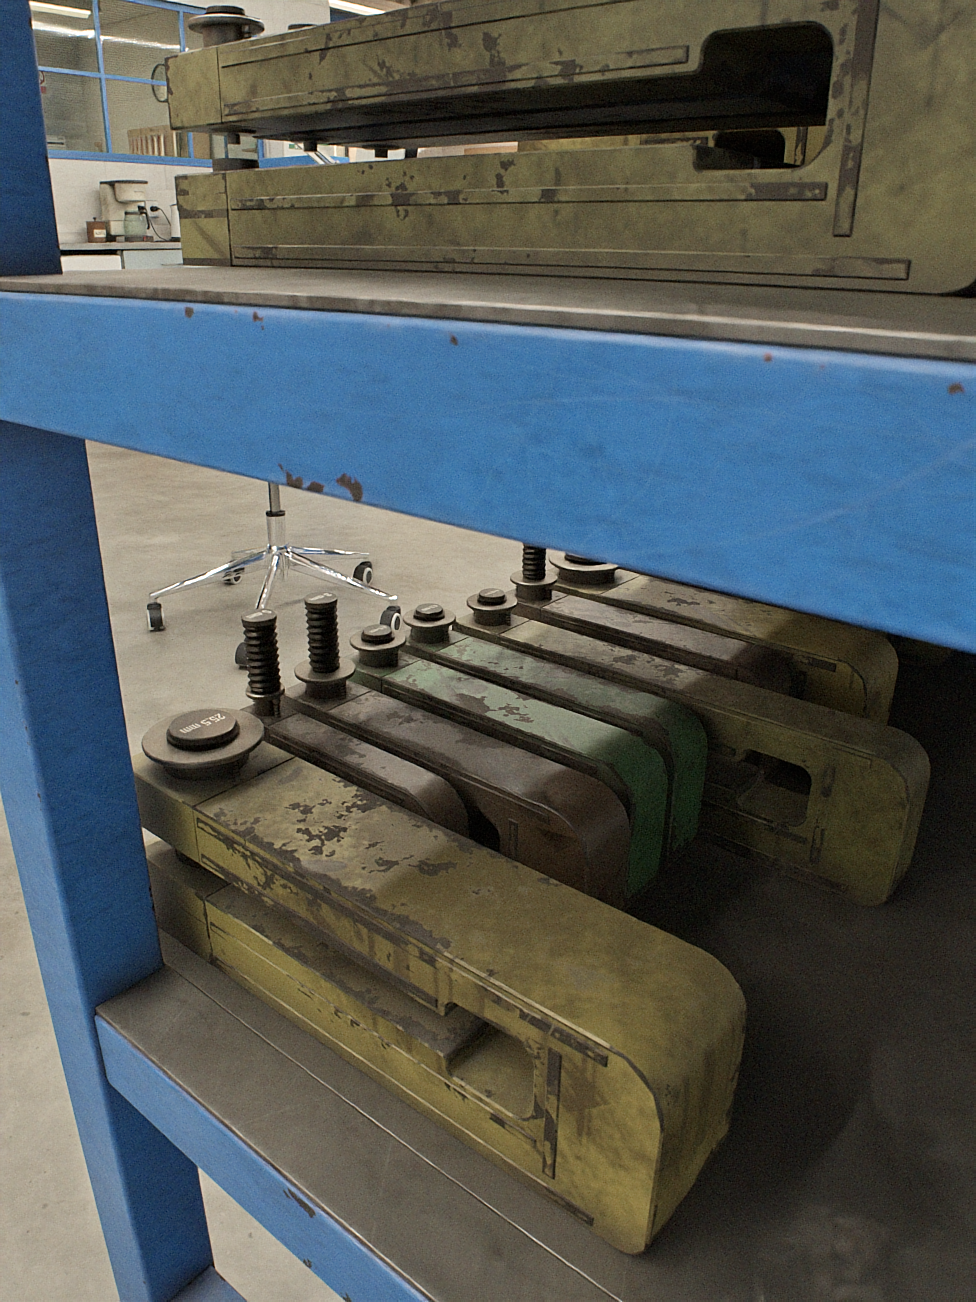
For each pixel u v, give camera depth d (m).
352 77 0.500
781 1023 0.602
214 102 0.572
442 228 0.492
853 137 0.357
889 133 0.349
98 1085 0.631
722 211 0.398
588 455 0.248
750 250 0.395
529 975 0.463
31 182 0.455
